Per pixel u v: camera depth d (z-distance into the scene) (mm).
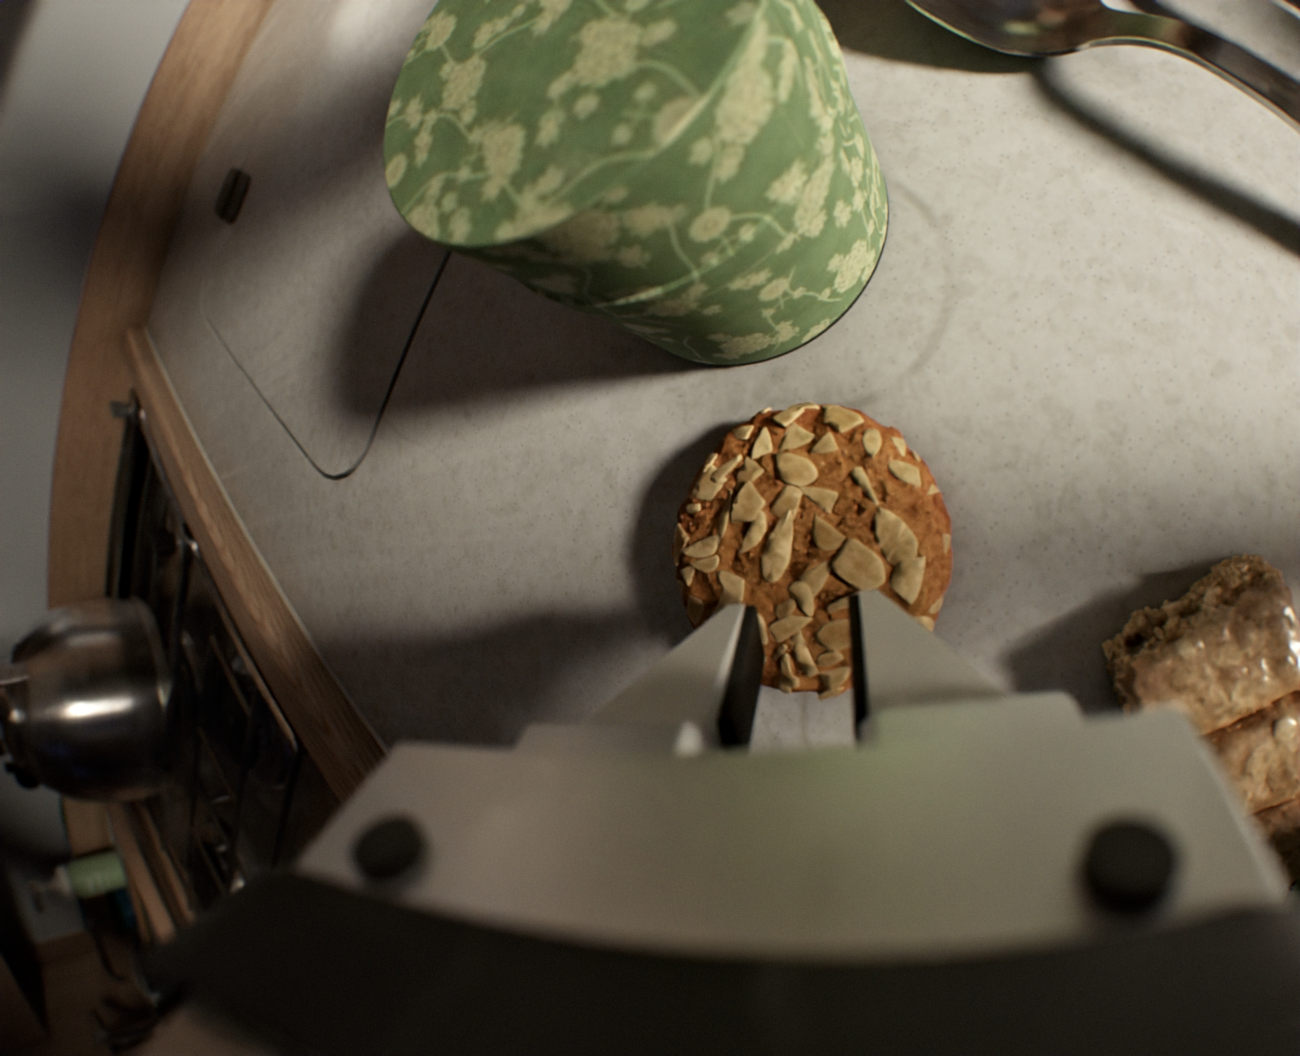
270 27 338
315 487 251
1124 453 100
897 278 125
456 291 200
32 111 301
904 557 112
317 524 250
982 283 114
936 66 114
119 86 352
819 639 121
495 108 80
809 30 68
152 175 372
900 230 123
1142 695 87
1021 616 113
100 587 533
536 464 181
